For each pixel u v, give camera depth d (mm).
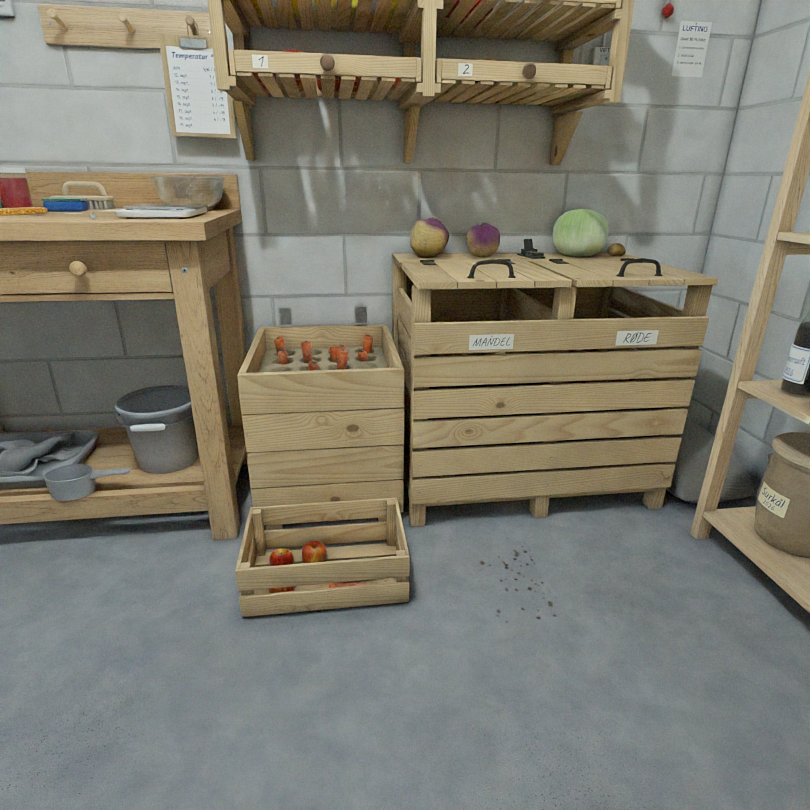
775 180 1658
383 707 1077
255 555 1462
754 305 1332
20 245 1204
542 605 1341
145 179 1621
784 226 1252
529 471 1610
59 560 1475
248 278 1793
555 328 1431
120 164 1618
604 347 1473
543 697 1102
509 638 1243
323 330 1874
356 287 1854
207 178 1491
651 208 1888
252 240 1749
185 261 1259
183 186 1471
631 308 1816
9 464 1537
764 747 1010
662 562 1497
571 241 1739
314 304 1856
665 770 969
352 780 946
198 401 1395
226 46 1235
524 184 1798
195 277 1276
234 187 1662
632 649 1218
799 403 1261
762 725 1051
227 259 1666
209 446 1447
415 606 1332
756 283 1323
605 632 1263
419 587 1394
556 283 1371
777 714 1073
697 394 2061
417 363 1416
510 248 1875
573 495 1673
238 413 1896
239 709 1070
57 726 1032
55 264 1229
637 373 1518
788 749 1007
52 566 1452
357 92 1484
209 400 1398
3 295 1243
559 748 1004
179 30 1494
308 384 1439
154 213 1247
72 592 1363
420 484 1562
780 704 1094
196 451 1664
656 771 967
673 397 1566
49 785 933
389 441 1539
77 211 1473
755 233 1745
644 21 1660
